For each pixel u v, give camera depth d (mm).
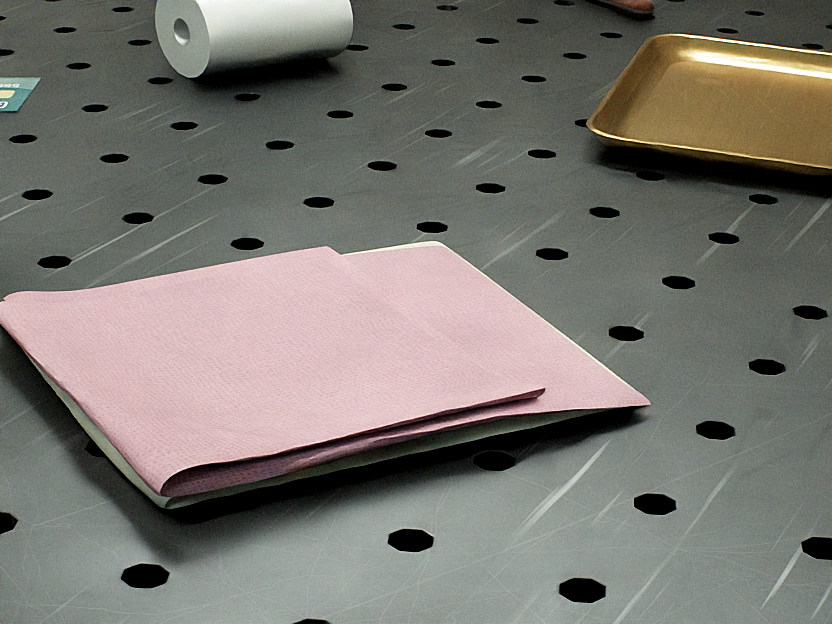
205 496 455
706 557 440
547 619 413
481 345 539
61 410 499
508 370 522
